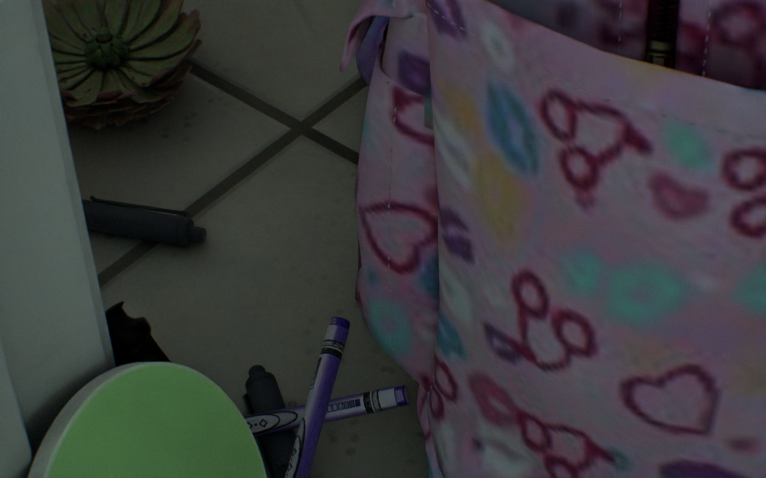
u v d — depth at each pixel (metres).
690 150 0.428
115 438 0.510
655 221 0.446
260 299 0.673
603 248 0.462
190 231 0.689
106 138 0.742
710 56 0.444
